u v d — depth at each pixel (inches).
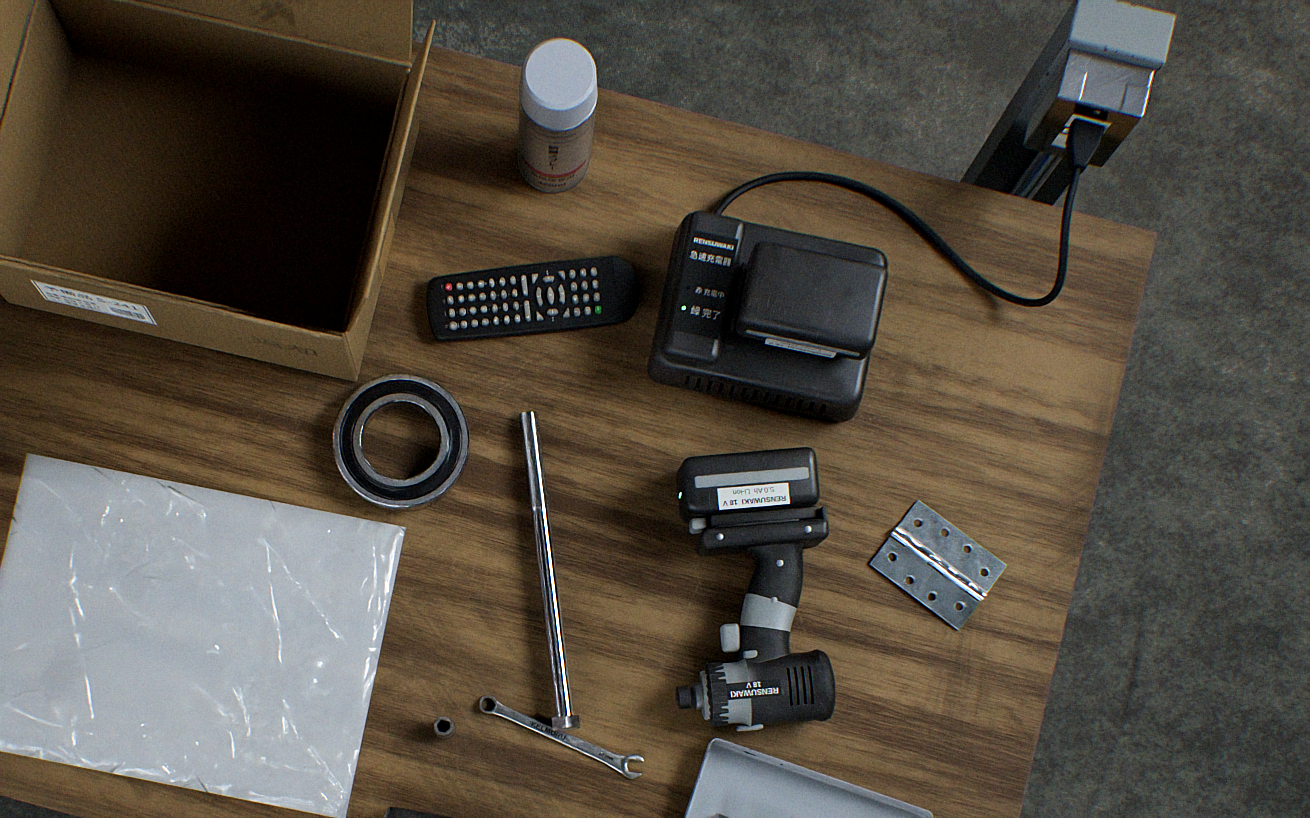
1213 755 108.69
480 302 77.54
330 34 72.42
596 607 76.75
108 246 78.15
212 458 77.45
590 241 78.52
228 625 76.66
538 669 76.45
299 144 78.66
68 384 77.81
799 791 75.85
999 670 76.46
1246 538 110.15
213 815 75.77
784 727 76.19
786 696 73.91
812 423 77.63
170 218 78.29
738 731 76.17
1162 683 109.17
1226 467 110.64
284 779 75.94
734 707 74.11
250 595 76.80
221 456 77.46
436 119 79.12
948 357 77.96
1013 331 78.09
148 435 77.56
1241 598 109.74
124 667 76.46
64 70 78.12
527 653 76.53
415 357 77.95
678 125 79.10
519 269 77.71
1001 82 113.35
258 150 78.63
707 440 77.55
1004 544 77.06
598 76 113.38
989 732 76.17
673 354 74.61
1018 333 78.08
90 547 77.02
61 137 78.69
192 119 78.78
